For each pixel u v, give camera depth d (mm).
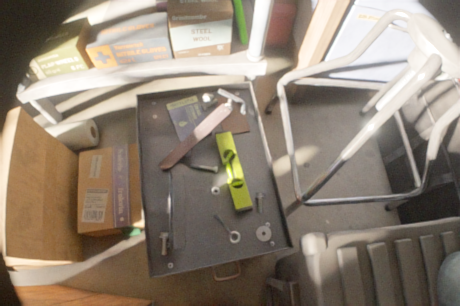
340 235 307
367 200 581
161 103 628
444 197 576
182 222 536
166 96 635
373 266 293
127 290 600
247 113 652
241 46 651
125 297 583
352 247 297
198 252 523
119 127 740
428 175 545
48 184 505
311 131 829
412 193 609
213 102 630
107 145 716
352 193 775
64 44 480
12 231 357
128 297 589
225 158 602
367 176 803
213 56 626
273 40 891
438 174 591
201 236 535
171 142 596
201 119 607
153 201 545
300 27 783
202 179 577
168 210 543
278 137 803
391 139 773
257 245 545
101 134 725
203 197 563
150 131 598
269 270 665
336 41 593
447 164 561
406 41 600
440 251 319
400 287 295
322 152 808
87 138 643
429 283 296
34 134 465
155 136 596
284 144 798
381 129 821
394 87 450
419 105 636
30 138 449
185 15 490
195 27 527
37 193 459
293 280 438
